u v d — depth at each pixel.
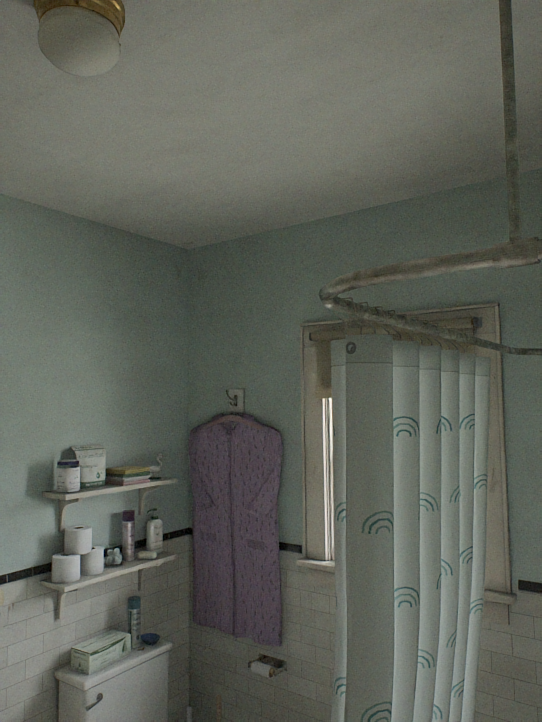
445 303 2.337
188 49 1.410
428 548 1.062
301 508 2.684
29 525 2.362
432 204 2.393
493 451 2.177
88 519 2.591
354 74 1.526
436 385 1.086
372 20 1.311
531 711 2.069
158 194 2.374
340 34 1.360
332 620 2.557
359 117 1.755
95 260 2.700
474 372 1.265
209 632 2.968
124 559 2.661
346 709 0.885
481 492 1.338
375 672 0.871
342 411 0.981
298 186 2.305
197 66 1.481
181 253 3.166
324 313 2.670
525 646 2.092
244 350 2.937
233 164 2.087
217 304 3.062
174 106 1.678
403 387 0.995
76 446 2.546
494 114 1.747
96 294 2.694
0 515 2.267
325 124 1.797
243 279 2.967
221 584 2.853
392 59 1.461
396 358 1.001
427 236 2.398
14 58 1.438
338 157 2.038
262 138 1.886
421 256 2.409
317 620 2.601
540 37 1.380
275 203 2.497
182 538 3.054
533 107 1.708
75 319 2.594
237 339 2.968
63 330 2.541
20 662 2.299
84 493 2.385
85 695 2.305
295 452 2.721
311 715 2.592
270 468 2.729
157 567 2.903
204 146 1.939
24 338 2.390
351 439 0.911
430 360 1.088
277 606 2.669
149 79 1.537
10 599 2.280
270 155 2.015
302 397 2.681
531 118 1.775
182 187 2.301
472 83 1.576
